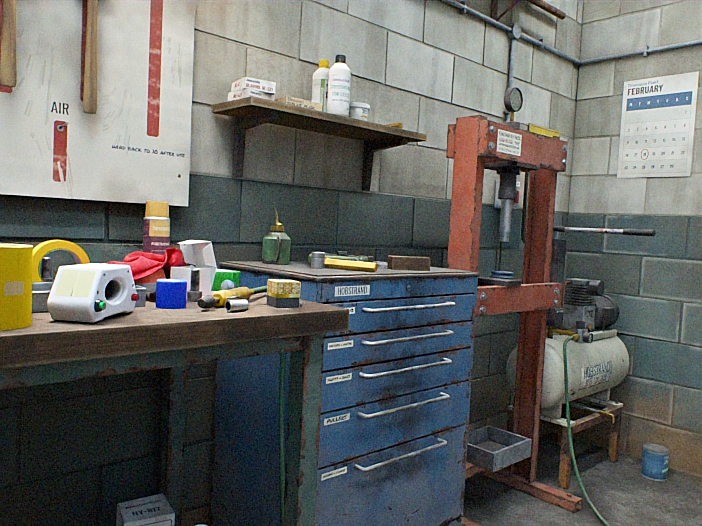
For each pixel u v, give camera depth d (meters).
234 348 1.090
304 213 2.003
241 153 1.789
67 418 1.532
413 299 1.674
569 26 3.082
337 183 2.093
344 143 2.101
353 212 2.157
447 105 2.467
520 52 2.797
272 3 1.854
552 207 2.417
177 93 1.626
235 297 1.138
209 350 1.055
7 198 1.400
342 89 1.814
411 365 1.690
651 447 2.735
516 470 2.557
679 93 2.808
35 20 1.378
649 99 2.907
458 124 2.103
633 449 2.973
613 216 3.043
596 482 2.626
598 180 3.097
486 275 2.748
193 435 1.784
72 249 1.185
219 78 1.750
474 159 2.054
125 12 1.515
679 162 2.809
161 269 1.281
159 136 1.601
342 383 1.513
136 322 0.938
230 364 1.720
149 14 1.557
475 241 2.078
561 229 2.455
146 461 1.687
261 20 1.832
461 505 1.918
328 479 1.506
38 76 1.391
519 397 2.537
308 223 2.018
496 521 2.224
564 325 2.789
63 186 1.447
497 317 2.842
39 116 1.399
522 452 2.308
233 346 1.088
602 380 2.711
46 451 1.504
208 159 1.750
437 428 1.794
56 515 1.534
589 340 2.519
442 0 2.372
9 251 0.823
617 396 3.029
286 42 1.901
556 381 2.483
